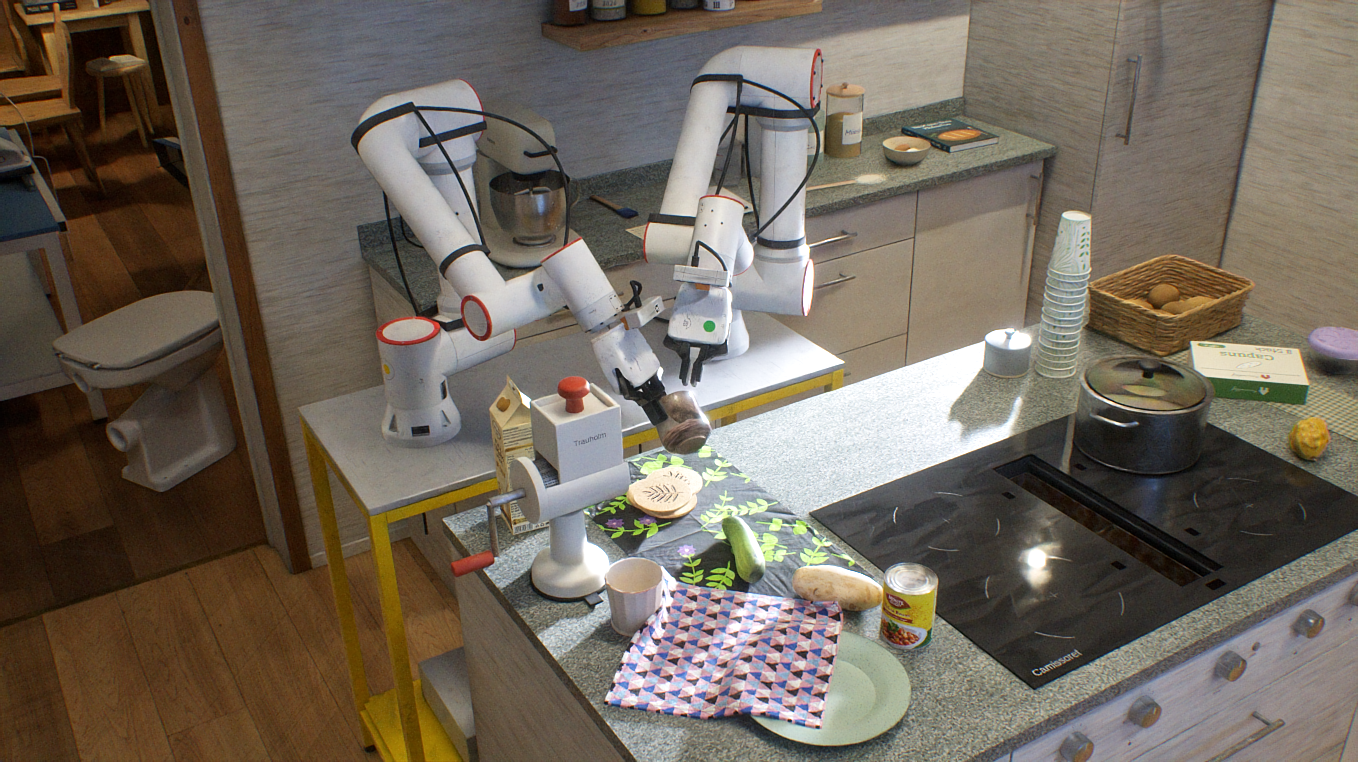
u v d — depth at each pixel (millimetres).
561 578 1952
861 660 1801
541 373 2629
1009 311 4096
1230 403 2439
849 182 3599
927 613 1809
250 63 2961
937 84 4074
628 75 3486
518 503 1934
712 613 1914
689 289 2144
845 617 1905
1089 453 2263
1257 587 1939
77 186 6648
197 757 2962
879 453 2315
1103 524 2169
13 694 3174
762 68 2388
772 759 1654
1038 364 2563
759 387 2547
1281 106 3922
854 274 3677
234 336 3298
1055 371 2544
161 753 2977
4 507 3936
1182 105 3803
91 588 3553
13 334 4496
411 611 3420
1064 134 3817
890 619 1825
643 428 2436
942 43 4014
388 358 2314
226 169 3020
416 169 2135
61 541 3762
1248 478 2199
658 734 1700
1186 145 3891
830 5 3734
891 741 1676
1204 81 3810
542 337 3211
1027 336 2565
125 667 3252
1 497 3988
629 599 1839
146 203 6382
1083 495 2198
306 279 3250
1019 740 1691
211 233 3169
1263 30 3891
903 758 1648
